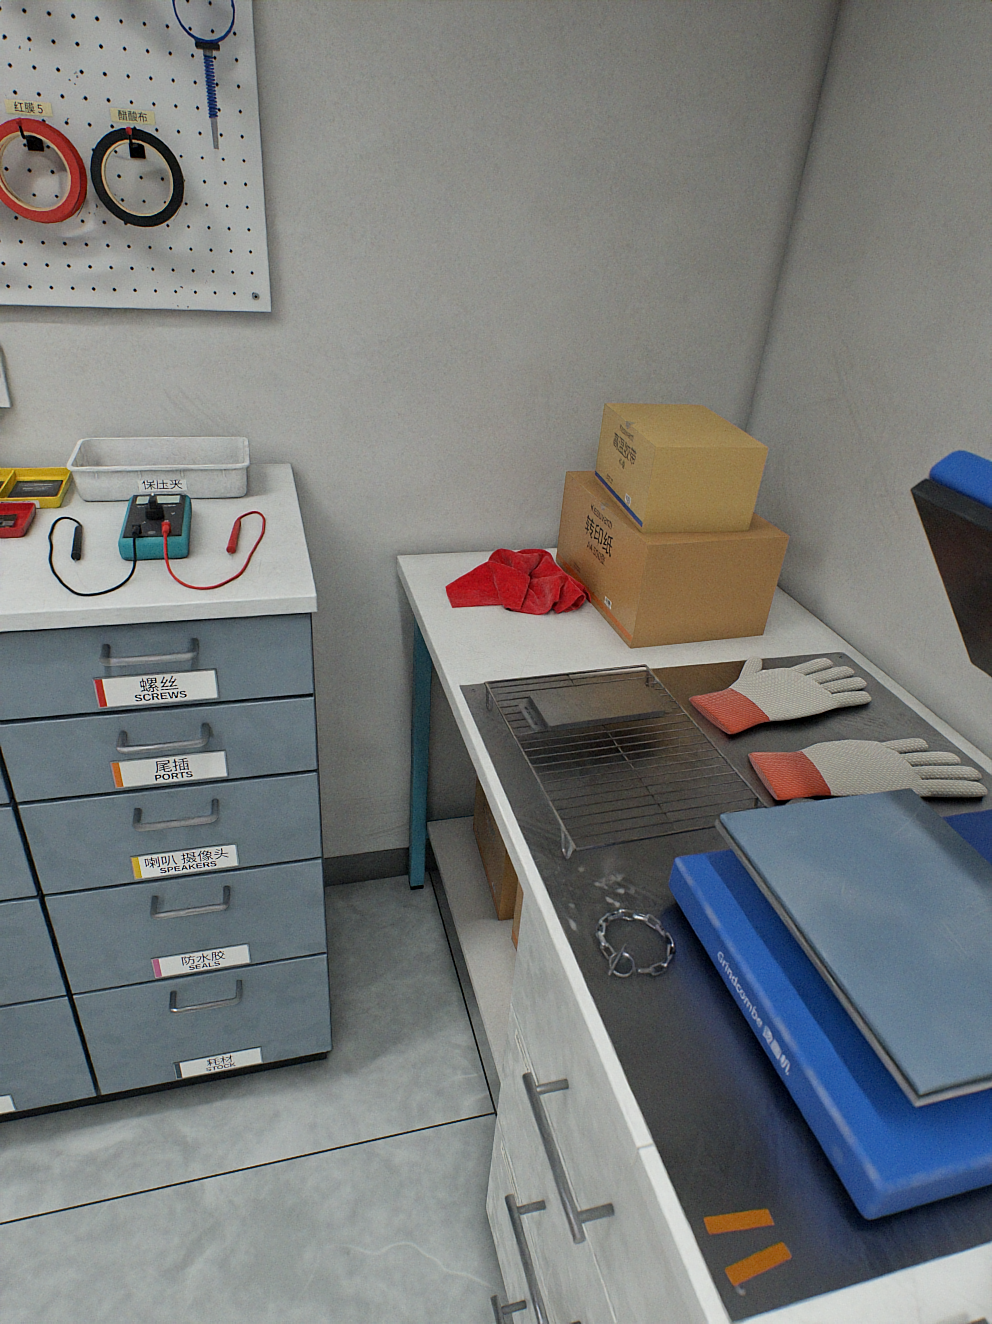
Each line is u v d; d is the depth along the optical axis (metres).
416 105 1.107
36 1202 1.222
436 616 1.241
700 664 1.169
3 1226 1.193
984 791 0.945
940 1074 0.523
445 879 1.563
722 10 1.142
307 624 0.953
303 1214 1.232
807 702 1.068
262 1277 1.160
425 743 1.591
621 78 1.152
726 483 1.134
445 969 1.619
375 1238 1.211
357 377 1.264
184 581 0.933
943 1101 0.578
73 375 1.164
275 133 1.082
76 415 1.191
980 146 0.974
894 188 1.105
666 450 1.092
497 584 1.289
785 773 0.944
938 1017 0.559
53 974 1.121
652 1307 0.616
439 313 1.248
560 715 0.967
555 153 1.179
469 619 1.240
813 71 1.211
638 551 1.142
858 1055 0.604
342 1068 1.431
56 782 0.973
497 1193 1.099
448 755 1.685
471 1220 1.240
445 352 1.279
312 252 1.163
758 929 0.699
